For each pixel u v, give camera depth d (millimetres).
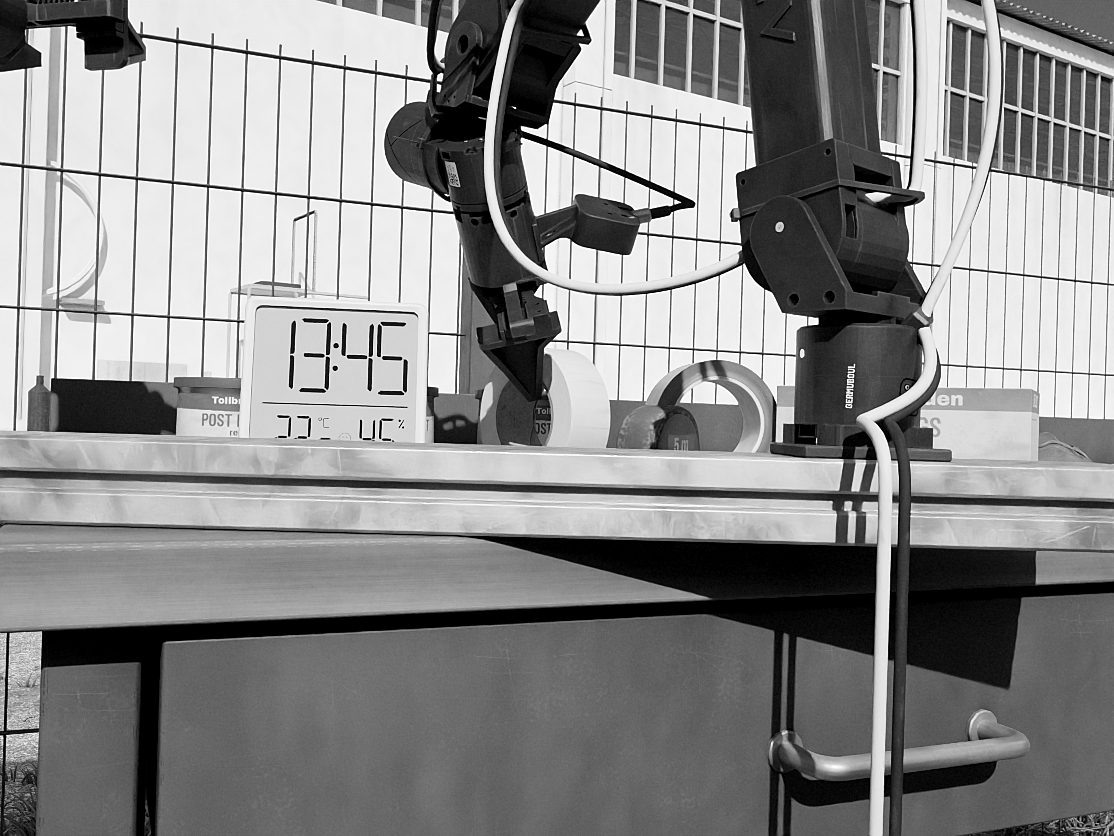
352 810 485
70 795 453
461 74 723
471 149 736
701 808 557
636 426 742
